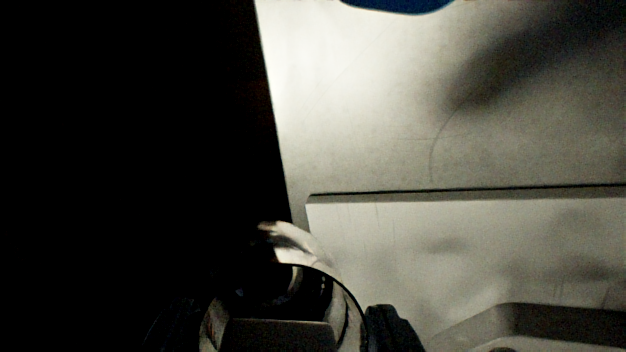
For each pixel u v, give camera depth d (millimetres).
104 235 1802
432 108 339
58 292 1441
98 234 1818
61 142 1464
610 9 260
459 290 410
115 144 1900
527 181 340
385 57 332
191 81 1648
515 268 370
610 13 261
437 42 311
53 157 1536
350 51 341
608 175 312
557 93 297
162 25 1560
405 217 389
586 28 270
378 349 160
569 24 272
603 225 318
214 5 1428
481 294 401
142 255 2228
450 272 402
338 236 437
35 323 1458
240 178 1830
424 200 371
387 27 319
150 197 2011
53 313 1377
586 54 277
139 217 1995
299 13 342
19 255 1254
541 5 273
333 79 361
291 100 390
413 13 269
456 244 382
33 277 1301
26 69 1326
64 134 1431
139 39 1640
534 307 378
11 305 1290
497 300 397
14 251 1238
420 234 392
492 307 402
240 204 1922
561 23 274
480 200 348
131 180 1929
